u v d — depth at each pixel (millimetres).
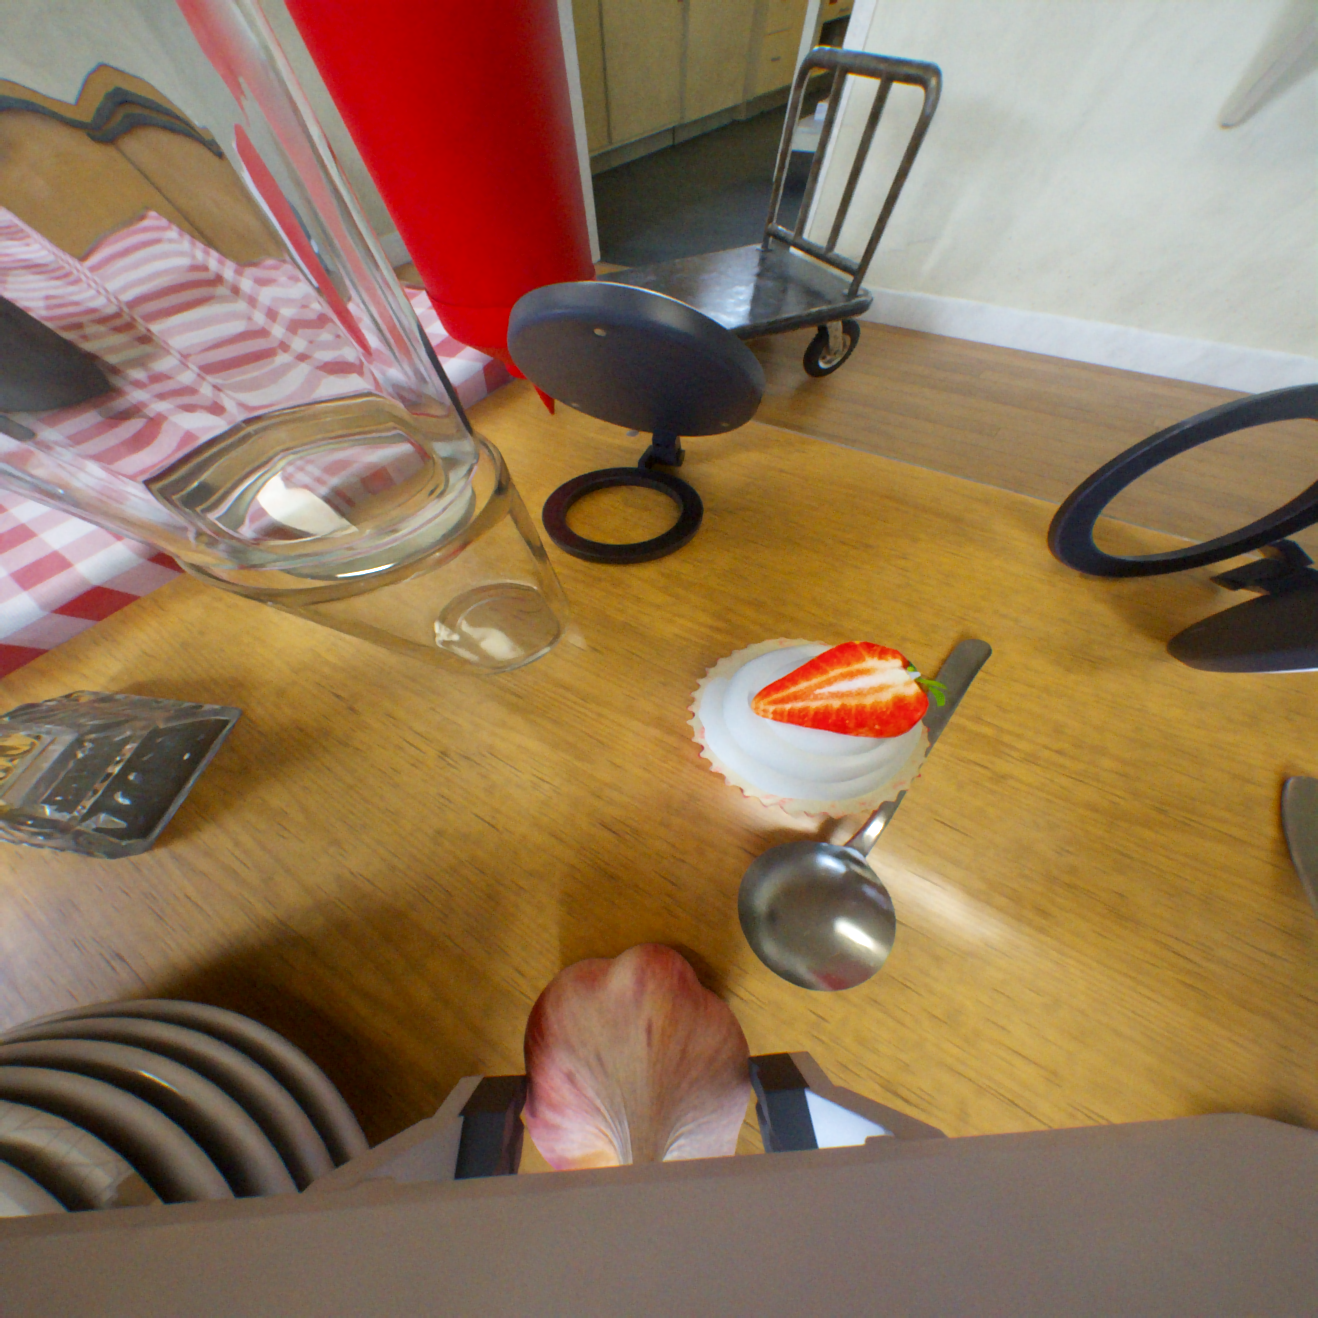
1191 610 159
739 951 113
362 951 117
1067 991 106
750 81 3007
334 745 147
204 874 128
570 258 153
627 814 132
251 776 142
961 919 115
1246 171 995
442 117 111
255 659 166
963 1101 97
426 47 100
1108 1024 103
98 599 172
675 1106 76
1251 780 129
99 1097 75
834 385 1415
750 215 2217
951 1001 106
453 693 155
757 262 1281
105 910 124
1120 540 177
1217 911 113
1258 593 162
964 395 1358
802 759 87
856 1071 101
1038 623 159
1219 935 111
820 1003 107
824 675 83
